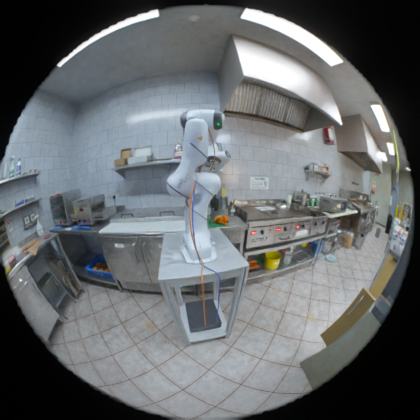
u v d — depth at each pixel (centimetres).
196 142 46.3
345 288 82.0
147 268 108.9
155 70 94.3
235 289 58.7
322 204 141.6
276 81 56.7
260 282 145.8
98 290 113.8
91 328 56.8
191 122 43.4
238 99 115.8
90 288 111.5
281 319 85.9
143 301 116.8
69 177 128.6
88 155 128.9
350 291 71.7
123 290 126.9
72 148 117.8
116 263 104.5
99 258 148.0
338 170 179.6
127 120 125.6
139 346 60.6
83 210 99.2
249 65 51.4
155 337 74.8
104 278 117.7
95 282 125.7
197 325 75.5
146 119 129.8
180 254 62.2
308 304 91.0
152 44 40.5
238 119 142.4
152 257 106.0
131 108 120.7
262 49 41.3
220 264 54.1
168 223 116.3
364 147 85.5
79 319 58.2
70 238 130.8
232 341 73.7
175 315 53.8
